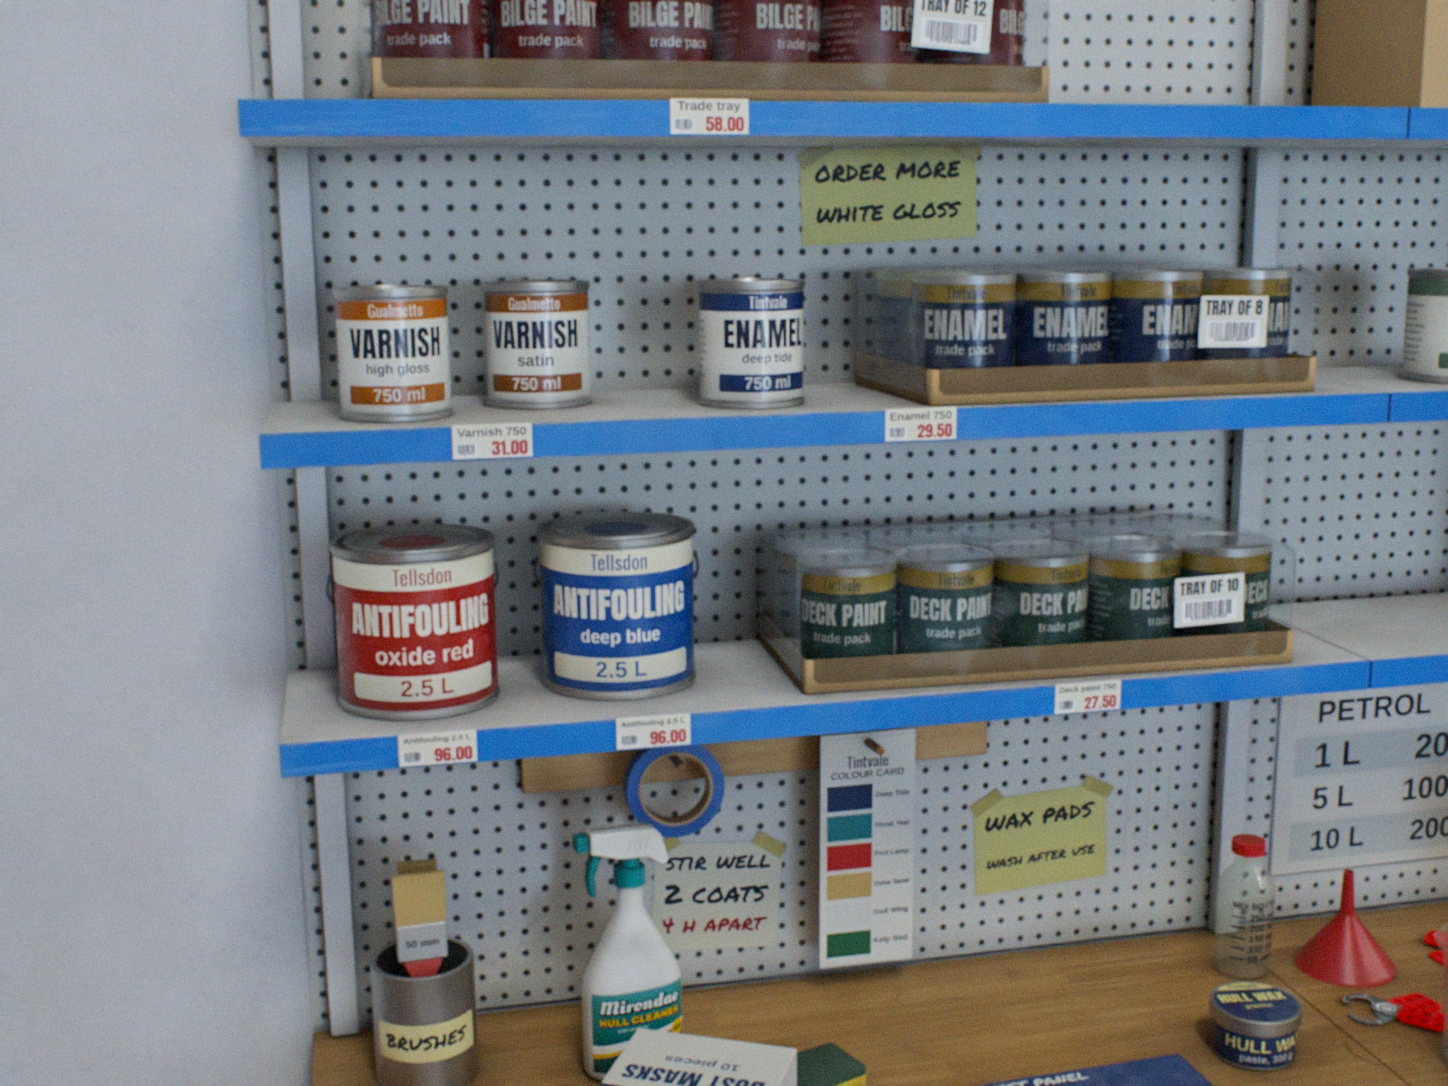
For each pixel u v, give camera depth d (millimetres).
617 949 1679
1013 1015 1832
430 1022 1657
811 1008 1854
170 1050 1790
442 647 1529
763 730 1567
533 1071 1722
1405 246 1933
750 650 1768
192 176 1624
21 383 1625
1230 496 1944
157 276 1635
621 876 1673
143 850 1741
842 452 1825
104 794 1721
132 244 1624
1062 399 1592
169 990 1776
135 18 1585
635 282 1737
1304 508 1970
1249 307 1623
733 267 1758
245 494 1694
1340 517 1983
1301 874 2069
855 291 1793
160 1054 1788
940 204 1795
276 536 1710
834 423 1524
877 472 1839
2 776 1694
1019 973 1933
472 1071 1704
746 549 1822
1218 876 2011
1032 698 1624
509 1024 1822
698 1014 1842
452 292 1697
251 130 1362
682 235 1739
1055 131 1518
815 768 1869
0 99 1572
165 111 1607
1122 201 1843
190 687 1720
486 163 1680
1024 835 1968
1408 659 1715
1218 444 1927
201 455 1677
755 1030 1805
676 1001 1711
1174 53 1823
